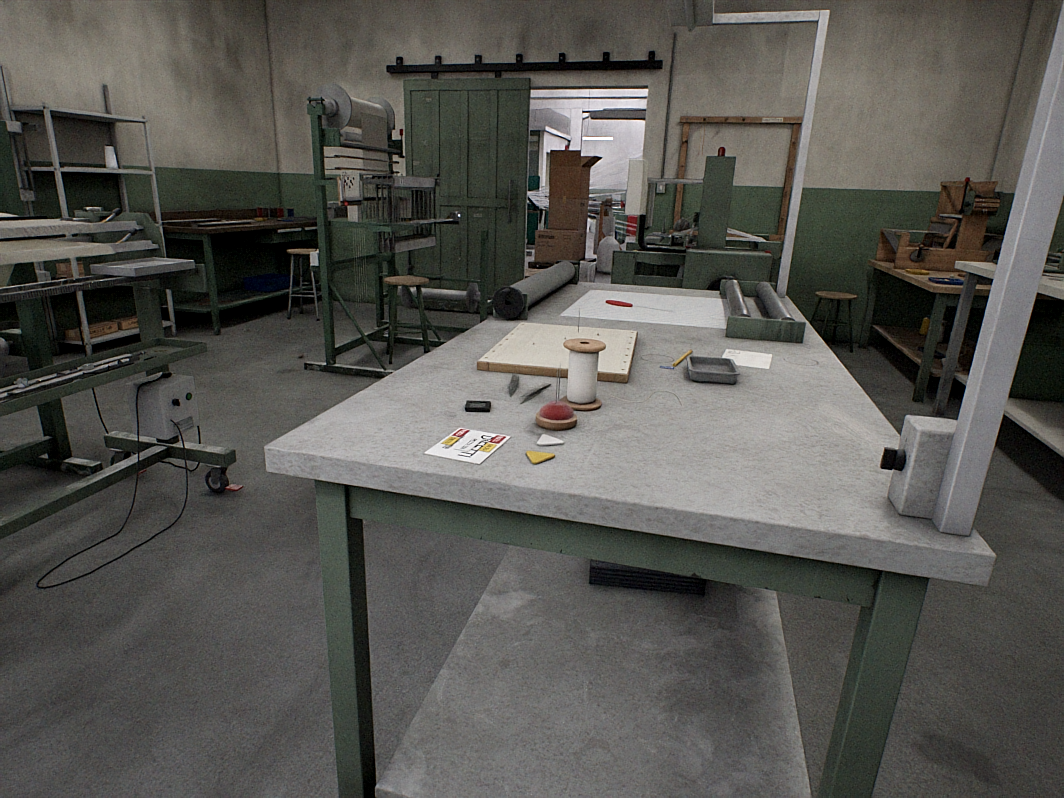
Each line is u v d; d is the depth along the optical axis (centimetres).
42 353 259.0
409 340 512.4
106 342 490.4
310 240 682.6
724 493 79.8
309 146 652.2
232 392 384.1
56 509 212.9
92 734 145.7
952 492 70.3
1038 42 453.1
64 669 164.6
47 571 205.1
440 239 633.6
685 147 555.6
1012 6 472.3
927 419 75.3
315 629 182.6
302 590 199.9
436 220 438.1
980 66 487.7
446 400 111.3
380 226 368.8
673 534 76.9
